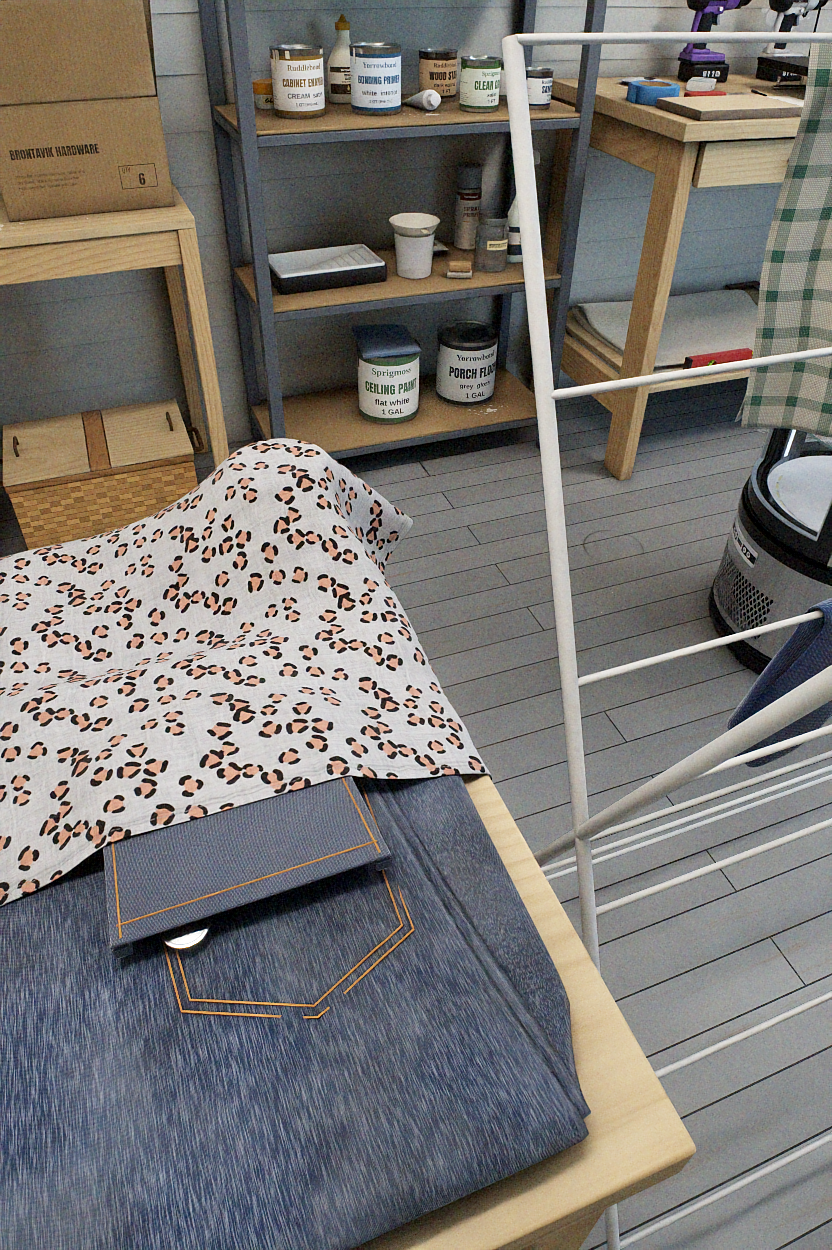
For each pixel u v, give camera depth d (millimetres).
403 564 1977
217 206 1997
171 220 1531
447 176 2152
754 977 1225
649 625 1825
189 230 1553
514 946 401
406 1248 321
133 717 482
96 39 1379
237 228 2014
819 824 799
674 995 1204
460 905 418
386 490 2222
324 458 609
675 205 1809
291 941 394
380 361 2130
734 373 2197
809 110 628
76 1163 317
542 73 1801
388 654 542
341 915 405
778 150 1799
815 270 710
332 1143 322
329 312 1908
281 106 1711
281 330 2252
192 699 485
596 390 593
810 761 858
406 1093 338
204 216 2000
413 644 559
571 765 676
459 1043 356
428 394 2391
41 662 547
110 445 1967
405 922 404
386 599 577
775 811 1454
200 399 2290
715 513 2167
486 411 2317
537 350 572
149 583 591
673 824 1040
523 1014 372
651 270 1933
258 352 2266
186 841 413
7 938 394
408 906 411
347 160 2038
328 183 2057
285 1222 301
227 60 1813
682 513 2164
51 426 2035
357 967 384
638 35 535
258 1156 319
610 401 2230
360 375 2200
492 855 444
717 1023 1173
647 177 2353
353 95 1756
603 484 2264
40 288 1967
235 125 1666
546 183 2258
